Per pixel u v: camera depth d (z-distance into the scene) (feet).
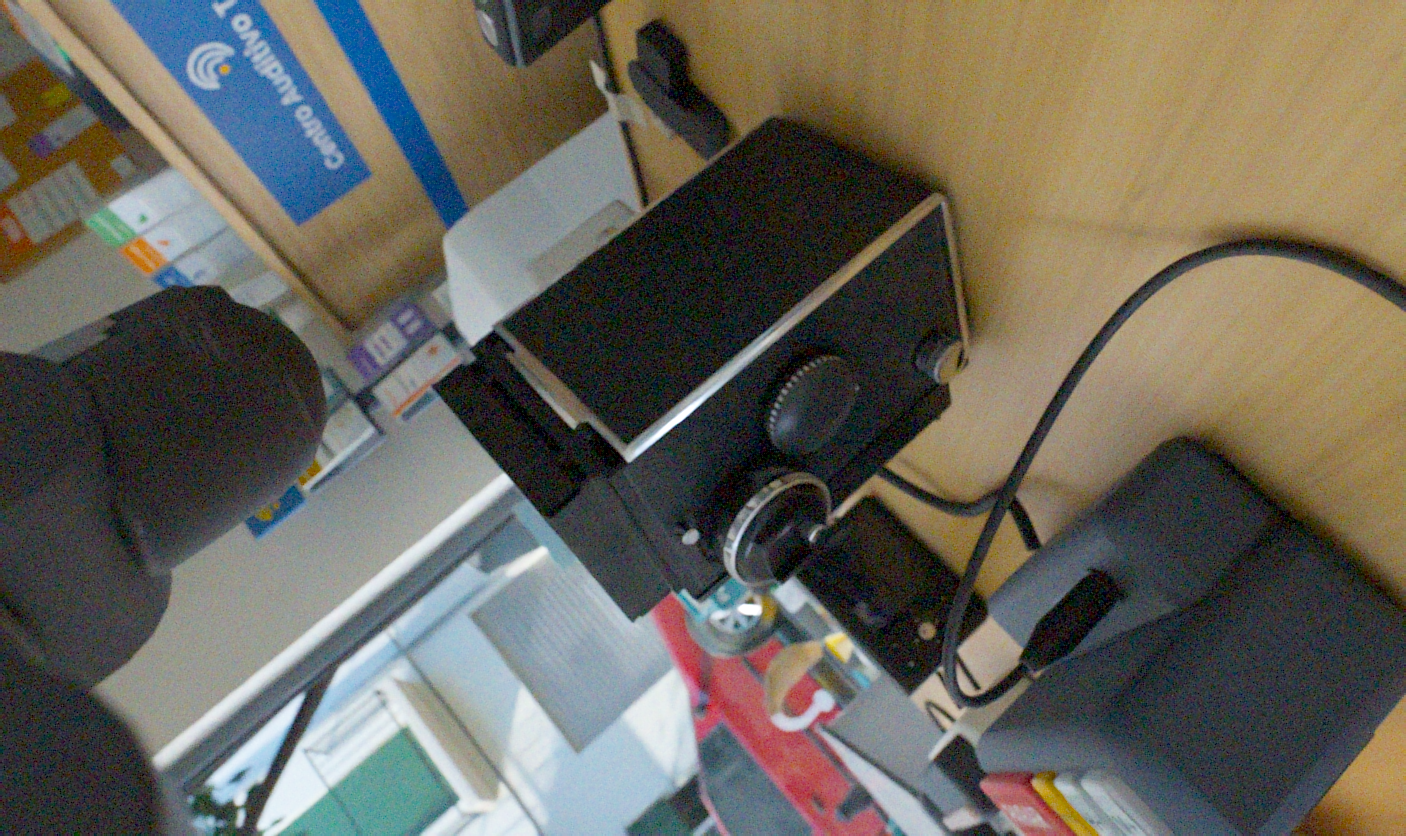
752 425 0.853
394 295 8.364
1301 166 0.563
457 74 7.142
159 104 5.718
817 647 6.400
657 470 0.803
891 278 0.870
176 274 6.965
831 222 0.875
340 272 7.722
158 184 6.244
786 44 0.924
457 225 3.083
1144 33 0.588
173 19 5.416
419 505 7.835
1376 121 0.508
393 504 7.851
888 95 0.848
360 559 7.681
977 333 1.011
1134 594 0.819
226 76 5.874
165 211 6.524
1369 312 0.595
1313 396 0.682
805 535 0.878
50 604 0.280
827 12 0.835
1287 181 0.578
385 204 7.550
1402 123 0.498
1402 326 0.582
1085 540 0.829
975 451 1.221
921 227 0.859
